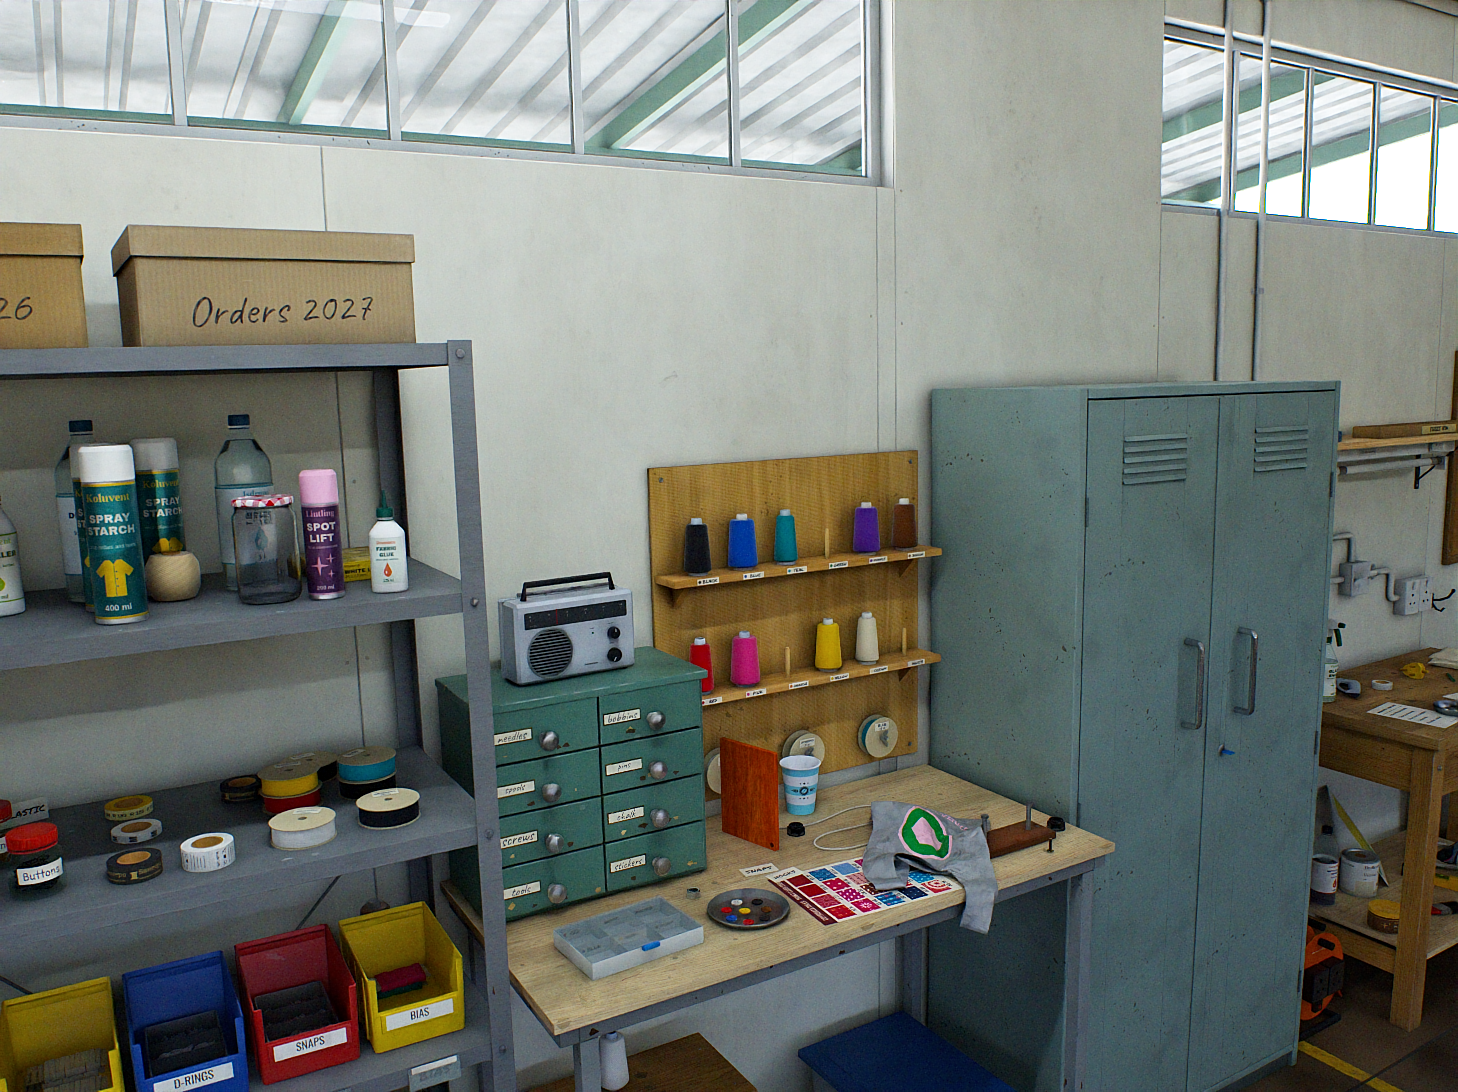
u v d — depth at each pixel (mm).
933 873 2140
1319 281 3358
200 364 1443
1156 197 2960
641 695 2053
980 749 2603
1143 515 2382
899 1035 2645
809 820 2416
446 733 2082
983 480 2509
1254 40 3134
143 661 1876
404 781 1909
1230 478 2515
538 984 1777
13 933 1408
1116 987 2529
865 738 2612
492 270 2096
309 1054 1681
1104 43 2803
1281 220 3312
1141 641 2427
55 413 1768
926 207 2582
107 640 1426
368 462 2024
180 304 1491
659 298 2273
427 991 1908
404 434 2051
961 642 2625
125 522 1472
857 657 2562
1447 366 3775
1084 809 2400
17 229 1389
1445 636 3975
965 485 2561
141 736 1887
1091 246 2860
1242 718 2644
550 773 1981
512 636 2016
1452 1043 3015
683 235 2283
